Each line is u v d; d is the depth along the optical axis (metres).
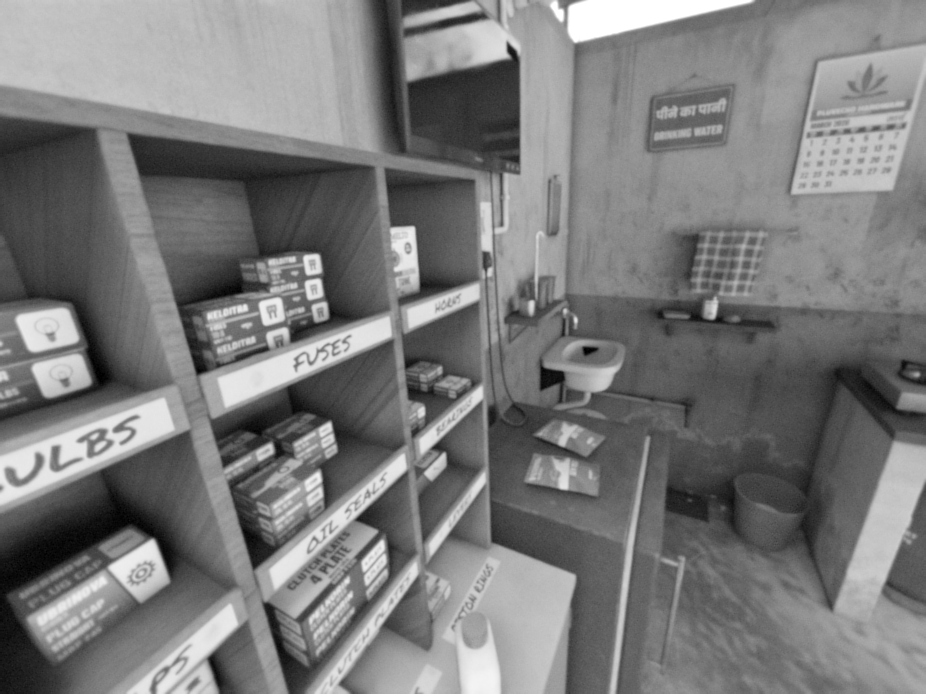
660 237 1.795
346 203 0.434
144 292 0.242
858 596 1.377
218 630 0.303
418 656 0.629
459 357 0.707
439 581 0.726
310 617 0.419
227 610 0.308
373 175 0.406
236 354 0.315
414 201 0.653
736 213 1.637
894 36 1.298
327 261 0.475
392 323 0.449
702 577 1.594
